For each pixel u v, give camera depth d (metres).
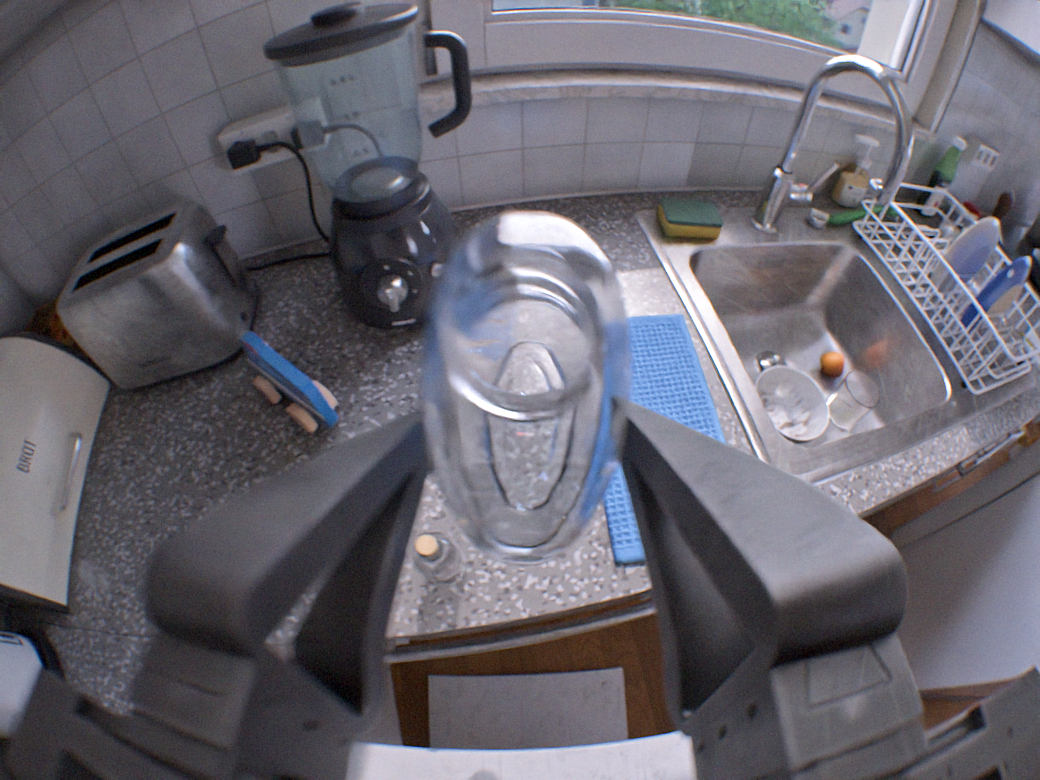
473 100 0.531
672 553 0.081
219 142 0.492
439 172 0.640
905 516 1.262
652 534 0.084
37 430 0.375
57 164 0.387
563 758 0.411
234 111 0.463
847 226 0.706
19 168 0.348
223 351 0.522
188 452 0.474
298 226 0.657
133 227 0.445
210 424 0.496
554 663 1.112
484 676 1.084
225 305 0.499
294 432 0.490
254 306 0.582
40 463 0.367
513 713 1.025
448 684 1.069
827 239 0.677
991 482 0.772
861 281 0.675
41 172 0.379
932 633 0.791
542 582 0.401
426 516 0.438
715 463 0.069
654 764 0.399
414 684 1.077
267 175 0.564
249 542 0.051
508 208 0.705
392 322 0.542
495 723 1.009
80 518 0.414
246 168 0.504
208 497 0.443
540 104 0.572
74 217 0.473
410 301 0.519
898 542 1.144
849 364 0.739
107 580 0.374
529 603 0.391
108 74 0.329
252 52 0.403
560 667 1.105
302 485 0.068
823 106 0.574
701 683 0.067
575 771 0.401
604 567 0.407
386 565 0.083
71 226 0.482
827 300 0.772
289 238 0.671
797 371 0.667
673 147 0.663
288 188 0.594
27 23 0.162
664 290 0.599
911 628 0.893
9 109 0.265
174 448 0.477
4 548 0.276
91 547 0.394
